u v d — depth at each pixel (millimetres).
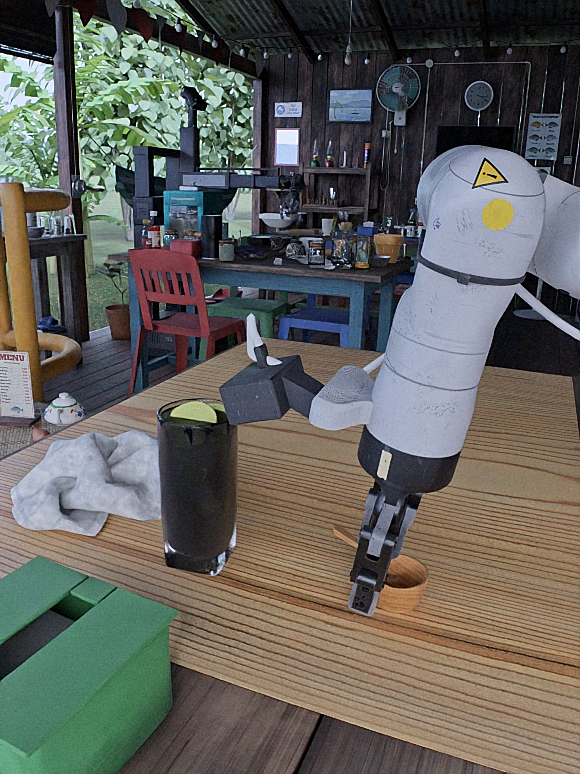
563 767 365
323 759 370
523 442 864
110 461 689
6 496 670
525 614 506
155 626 367
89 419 899
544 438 881
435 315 394
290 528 629
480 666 448
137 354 2956
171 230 3213
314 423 441
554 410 998
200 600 514
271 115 6415
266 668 442
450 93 5715
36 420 1721
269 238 3246
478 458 808
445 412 418
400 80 5590
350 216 6397
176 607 504
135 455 665
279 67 6246
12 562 554
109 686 331
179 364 3369
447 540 615
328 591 531
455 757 373
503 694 422
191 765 363
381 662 451
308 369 1181
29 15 3461
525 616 504
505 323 5380
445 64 5662
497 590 537
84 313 4274
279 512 659
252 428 886
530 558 586
